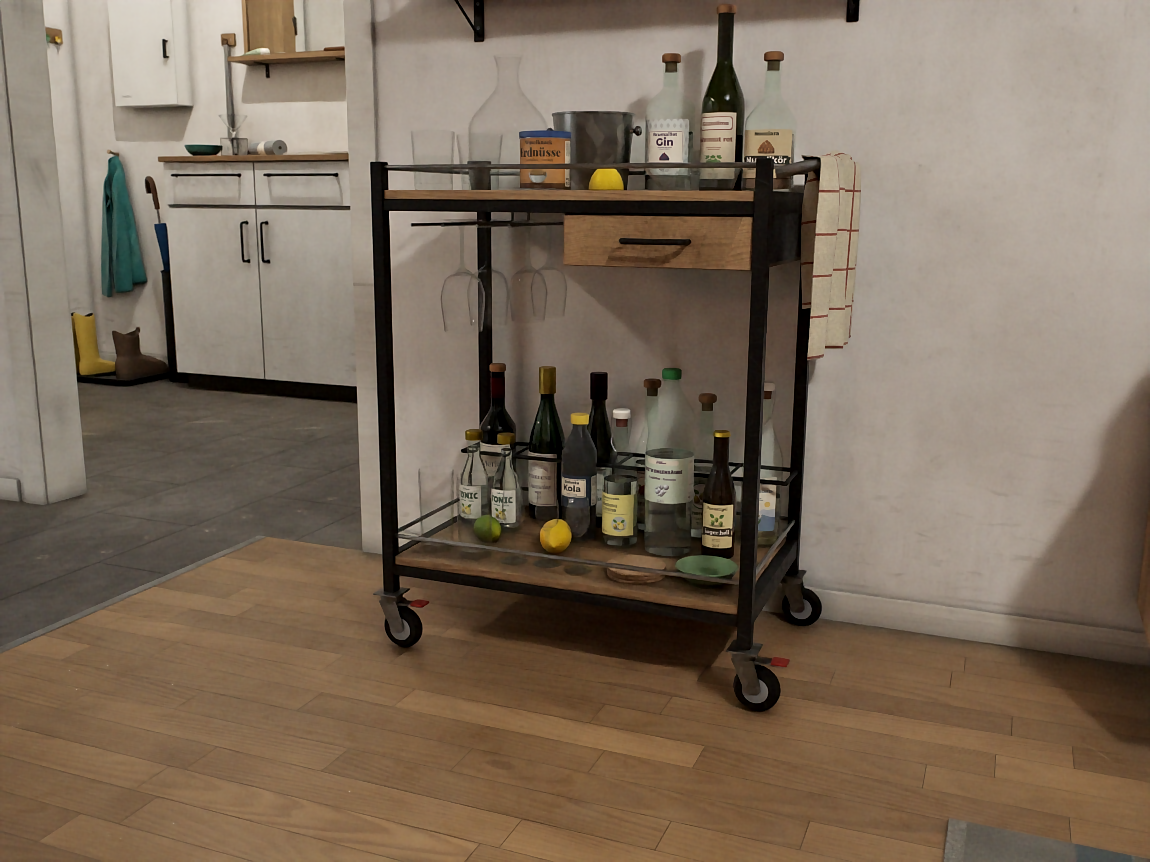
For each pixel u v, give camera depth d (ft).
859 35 6.138
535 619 6.813
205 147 14.438
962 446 6.354
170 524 8.752
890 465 6.533
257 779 4.909
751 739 5.306
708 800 4.762
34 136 8.824
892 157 6.196
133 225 16.212
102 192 16.435
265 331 14.259
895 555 6.625
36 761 5.052
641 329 6.964
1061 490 6.196
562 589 5.898
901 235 6.258
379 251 5.902
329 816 4.618
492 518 6.544
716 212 5.173
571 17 6.746
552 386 6.858
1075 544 6.223
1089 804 4.751
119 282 16.104
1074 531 6.211
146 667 6.075
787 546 6.495
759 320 5.188
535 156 5.615
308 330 14.000
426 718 5.499
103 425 12.561
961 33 5.941
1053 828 4.566
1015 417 6.214
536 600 7.138
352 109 7.404
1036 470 6.226
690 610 5.620
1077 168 5.854
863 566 6.713
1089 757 5.155
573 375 7.205
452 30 7.061
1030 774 4.998
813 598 6.650
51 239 9.065
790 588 6.674
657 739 5.300
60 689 5.795
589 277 7.030
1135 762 5.112
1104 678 6.018
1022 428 6.211
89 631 6.575
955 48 5.966
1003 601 6.435
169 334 15.425
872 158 6.238
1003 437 6.259
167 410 13.480
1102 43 5.699
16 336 8.994
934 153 6.108
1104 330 5.955
